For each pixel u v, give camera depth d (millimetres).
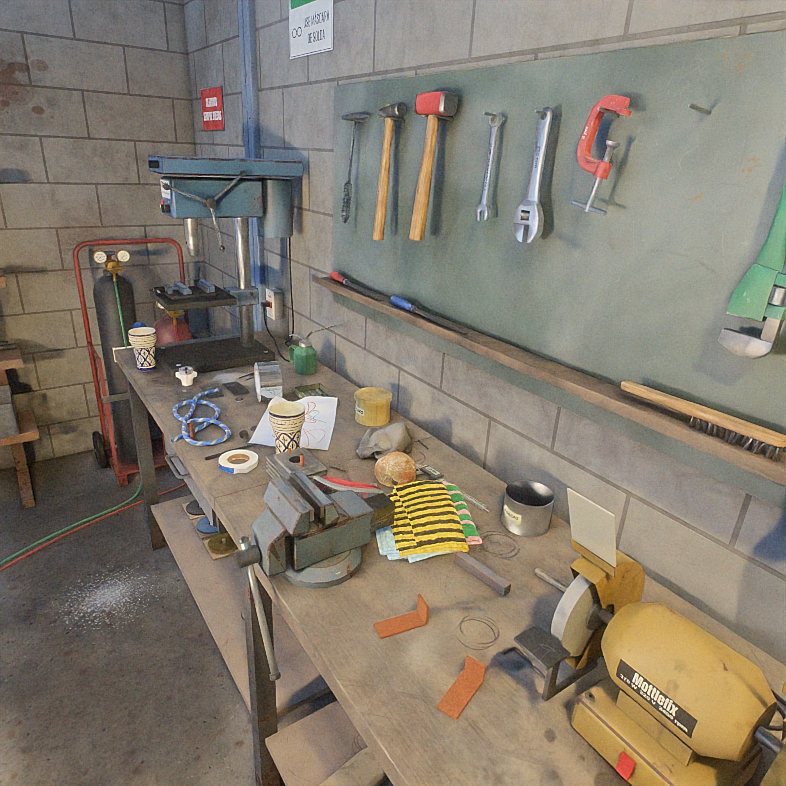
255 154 2283
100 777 1559
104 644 1969
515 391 1348
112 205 2829
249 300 2044
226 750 1644
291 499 987
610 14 989
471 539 1153
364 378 1929
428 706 813
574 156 1077
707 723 630
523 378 1291
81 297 2721
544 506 1165
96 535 2508
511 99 1175
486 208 1240
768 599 948
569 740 775
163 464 2953
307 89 1891
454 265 1415
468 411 1505
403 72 1472
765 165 820
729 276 888
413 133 1453
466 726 787
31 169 2599
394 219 1588
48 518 2603
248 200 1890
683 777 674
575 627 783
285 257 2276
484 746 762
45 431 3020
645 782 697
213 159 1764
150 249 2997
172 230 3025
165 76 2764
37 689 1797
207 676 1869
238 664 1655
